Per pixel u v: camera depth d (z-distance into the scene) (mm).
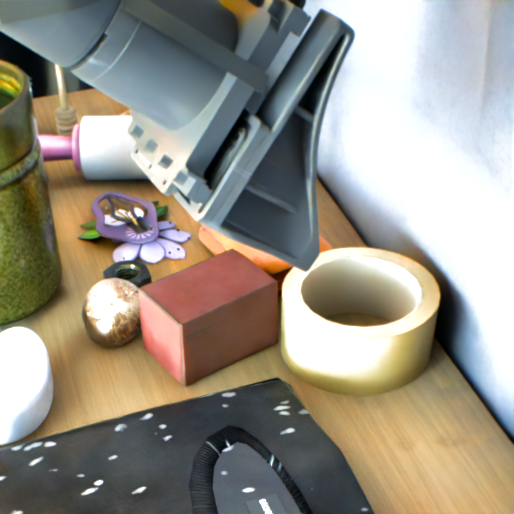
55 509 523
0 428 562
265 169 435
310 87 416
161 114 411
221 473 532
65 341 657
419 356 596
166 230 741
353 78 688
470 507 530
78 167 795
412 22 582
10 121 577
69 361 641
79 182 810
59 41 374
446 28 544
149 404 606
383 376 590
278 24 388
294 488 519
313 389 607
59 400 614
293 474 528
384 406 592
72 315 678
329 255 632
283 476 526
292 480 523
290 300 599
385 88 640
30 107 596
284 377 617
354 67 682
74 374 631
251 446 546
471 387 613
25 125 592
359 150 707
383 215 690
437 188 598
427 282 604
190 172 405
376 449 566
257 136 404
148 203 756
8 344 611
